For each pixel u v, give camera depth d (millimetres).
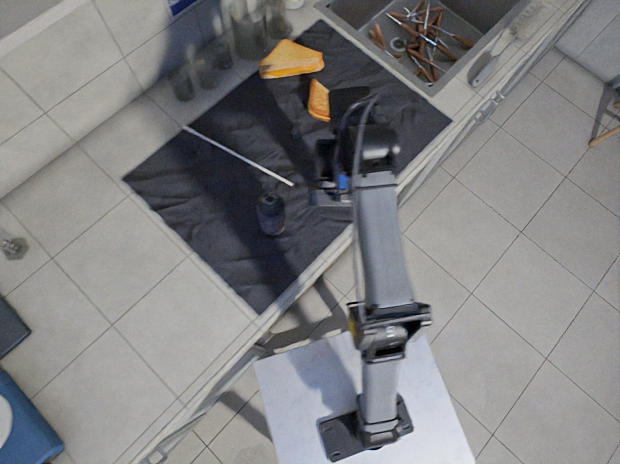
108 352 786
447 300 1741
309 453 798
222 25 1018
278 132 956
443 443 816
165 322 809
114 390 766
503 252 1823
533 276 1794
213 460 1508
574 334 1722
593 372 1677
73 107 850
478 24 1344
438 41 1341
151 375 777
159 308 817
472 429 1586
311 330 1674
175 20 895
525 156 1985
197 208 887
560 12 1120
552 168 1971
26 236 850
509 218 1876
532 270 1803
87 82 834
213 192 900
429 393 844
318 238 879
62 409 751
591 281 1800
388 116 985
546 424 1605
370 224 498
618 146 2029
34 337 788
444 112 997
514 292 1767
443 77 1028
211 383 779
